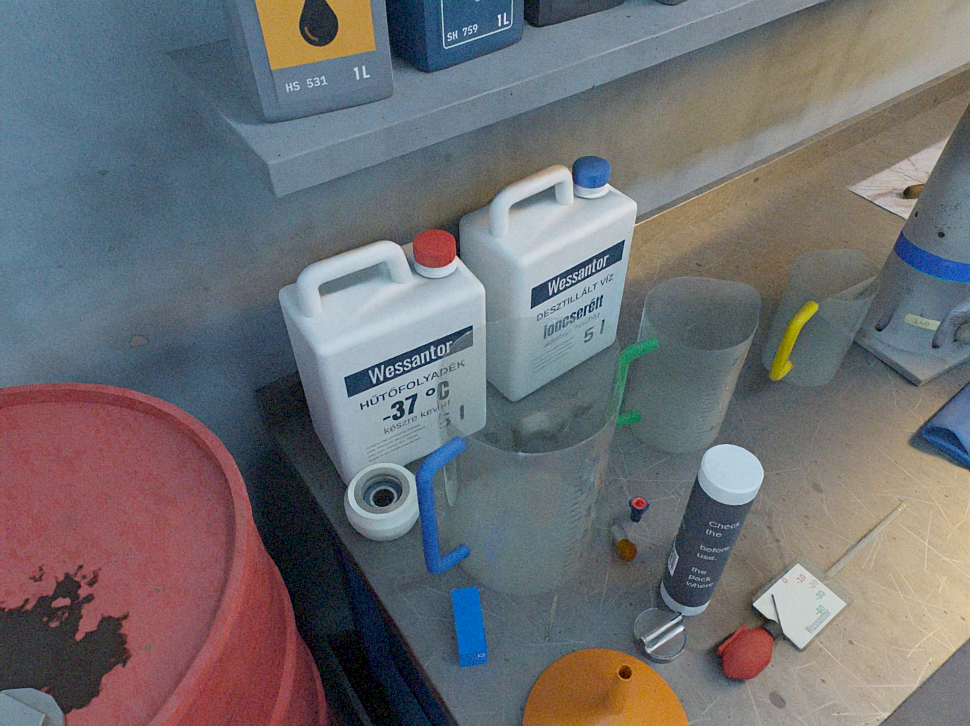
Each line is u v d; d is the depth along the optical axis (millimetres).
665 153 1179
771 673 781
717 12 727
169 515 610
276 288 888
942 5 1406
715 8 732
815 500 926
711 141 1233
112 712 508
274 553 1200
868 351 1105
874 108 1476
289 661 698
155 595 563
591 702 688
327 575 1333
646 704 701
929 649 803
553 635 805
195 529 601
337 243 901
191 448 656
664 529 895
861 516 911
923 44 1451
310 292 757
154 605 558
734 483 658
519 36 675
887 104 1486
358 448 874
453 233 1006
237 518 590
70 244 720
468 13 625
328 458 963
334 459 920
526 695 762
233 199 788
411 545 877
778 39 1177
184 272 805
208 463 645
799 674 781
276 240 848
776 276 1222
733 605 831
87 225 718
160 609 556
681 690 768
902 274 1047
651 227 1247
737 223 1322
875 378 1068
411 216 944
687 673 779
